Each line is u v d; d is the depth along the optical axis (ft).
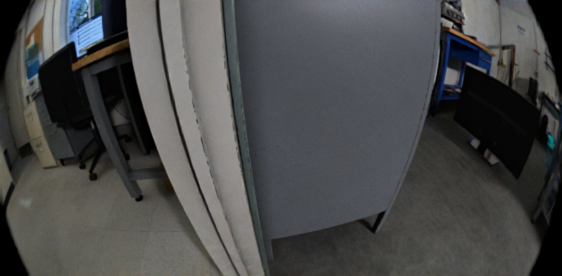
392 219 2.396
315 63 1.044
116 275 1.558
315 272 1.897
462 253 1.591
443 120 5.054
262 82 1.048
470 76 3.623
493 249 1.333
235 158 0.790
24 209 1.454
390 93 1.226
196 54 0.567
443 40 3.688
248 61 0.977
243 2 0.818
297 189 1.504
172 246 2.137
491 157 3.118
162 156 0.722
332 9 0.901
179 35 0.492
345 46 1.018
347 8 0.905
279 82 1.065
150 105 0.613
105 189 2.920
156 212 2.607
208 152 0.753
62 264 1.205
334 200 1.668
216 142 0.738
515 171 2.104
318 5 0.881
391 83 1.188
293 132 1.241
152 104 0.613
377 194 1.776
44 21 2.140
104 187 2.964
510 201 1.862
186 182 0.806
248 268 1.309
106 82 4.472
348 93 1.172
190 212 0.903
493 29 5.736
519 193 1.862
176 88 0.571
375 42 1.028
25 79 2.655
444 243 1.844
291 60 1.014
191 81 0.597
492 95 2.887
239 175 0.837
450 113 5.564
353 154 1.434
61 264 1.190
